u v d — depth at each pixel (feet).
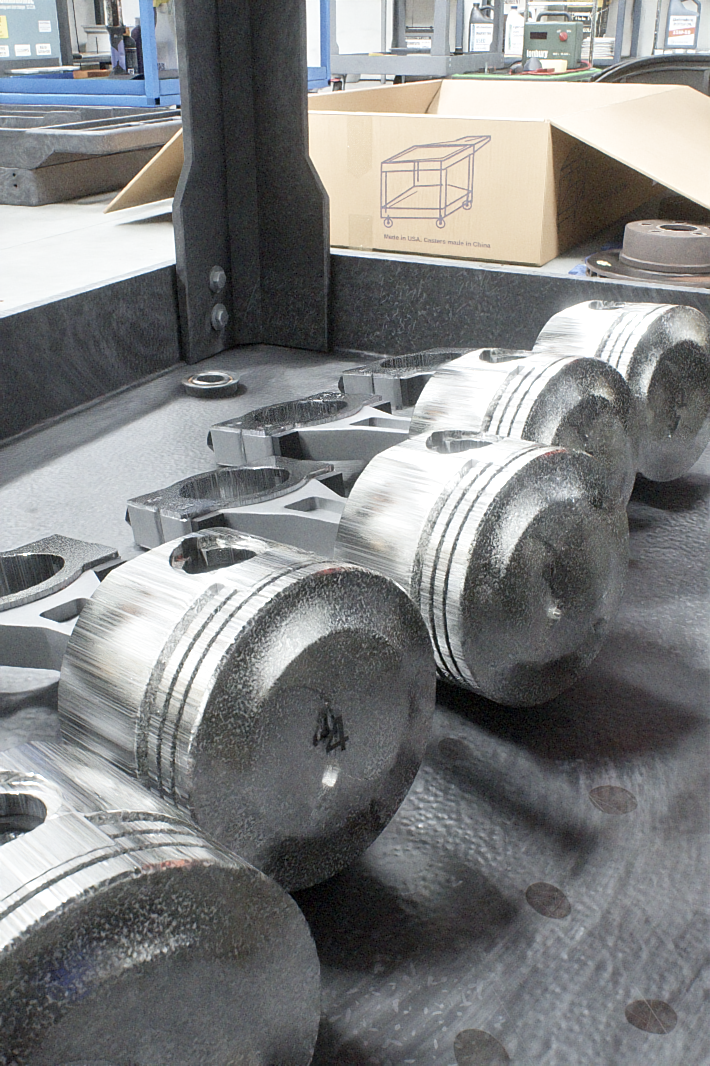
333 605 0.805
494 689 1.023
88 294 1.947
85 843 0.538
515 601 1.003
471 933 0.840
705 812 0.968
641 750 1.051
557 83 9.092
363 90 8.230
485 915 0.857
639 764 1.031
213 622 0.768
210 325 2.261
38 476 1.691
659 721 1.095
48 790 0.605
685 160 6.055
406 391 1.852
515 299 2.090
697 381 1.584
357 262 2.223
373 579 0.835
